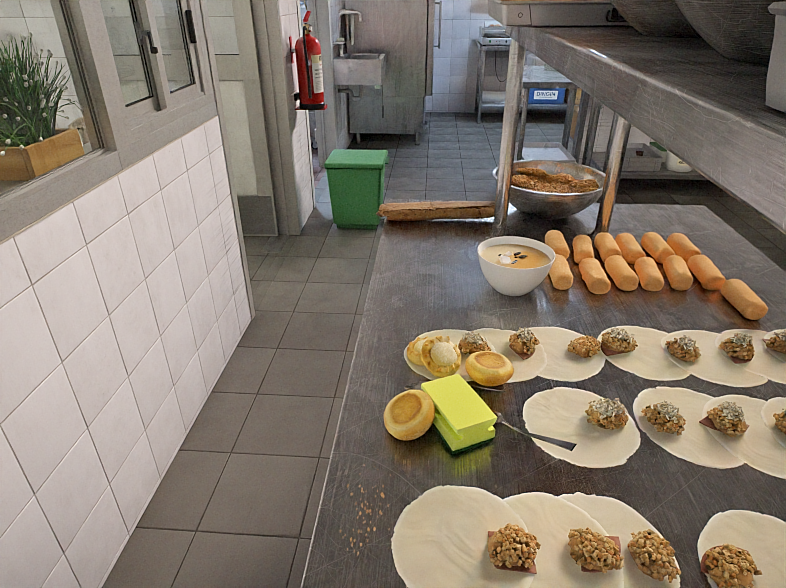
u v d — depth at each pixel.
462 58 6.299
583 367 0.858
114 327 1.413
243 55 2.821
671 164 3.736
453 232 1.333
